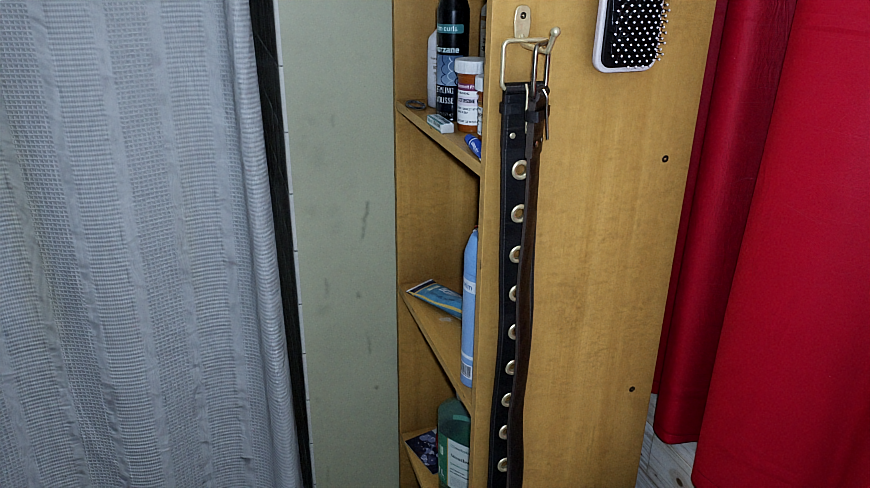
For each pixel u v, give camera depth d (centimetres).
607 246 84.5
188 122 112.1
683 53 77.2
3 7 96.4
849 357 73.7
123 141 107.3
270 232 114.8
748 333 80.5
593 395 93.9
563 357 89.5
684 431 99.5
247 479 140.5
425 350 131.3
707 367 95.1
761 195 76.2
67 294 115.1
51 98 101.8
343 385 132.9
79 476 129.5
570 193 79.8
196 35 107.1
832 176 69.4
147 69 105.9
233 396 133.1
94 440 127.1
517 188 75.2
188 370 127.3
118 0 100.4
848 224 69.6
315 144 112.6
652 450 108.5
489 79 71.2
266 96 140.1
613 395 95.1
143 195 111.9
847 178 68.5
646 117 79.0
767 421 81.4
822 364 75.4
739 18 77.5
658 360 110.7
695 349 93.9
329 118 111.6
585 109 76.1
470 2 107.7
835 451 78.1
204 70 109.5
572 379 91.5
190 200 116.9
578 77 74.3
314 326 125.9
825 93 68.2
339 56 108.3
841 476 77.9
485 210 77.2
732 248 87.6
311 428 134.6
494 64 70.7
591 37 72.9
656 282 89.4
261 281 116.4
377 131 115.0
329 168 114.9
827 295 72.9
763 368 79.9
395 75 108.6
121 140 107.1
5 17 97.0
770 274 76.7
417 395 134.9
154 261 116.5
